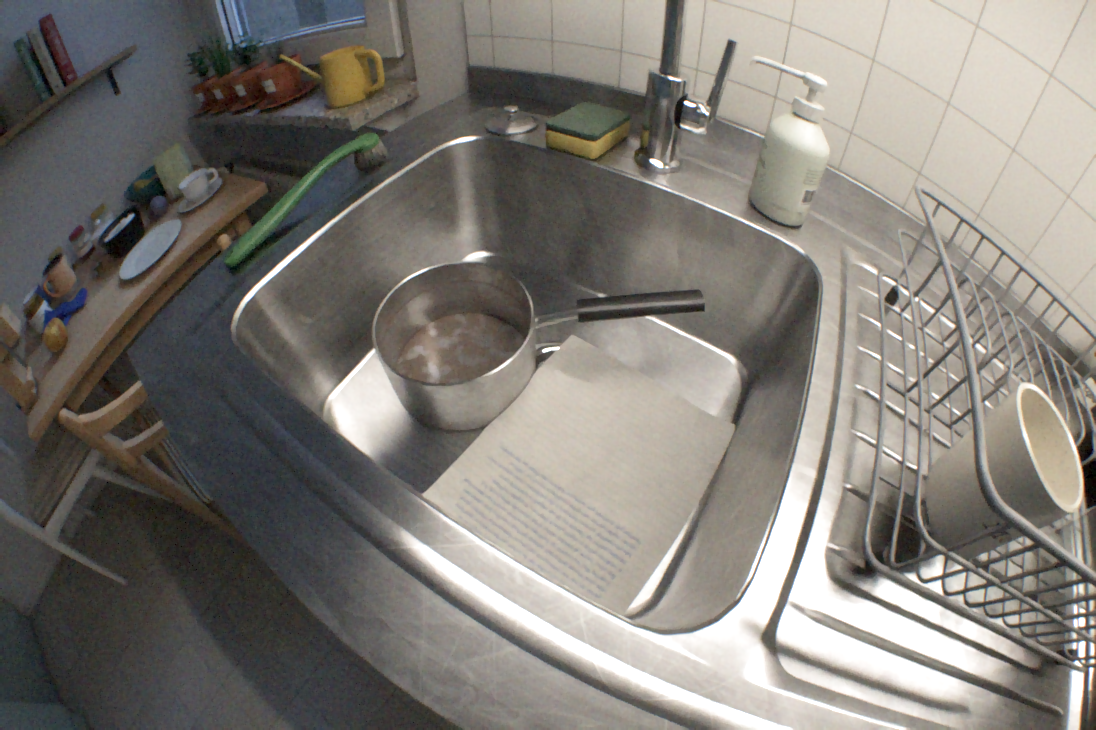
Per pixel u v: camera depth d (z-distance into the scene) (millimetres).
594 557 366
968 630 138
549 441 434
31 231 596
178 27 703
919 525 129
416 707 822
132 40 594
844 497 216
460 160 487
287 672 846
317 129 876
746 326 446
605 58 445
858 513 208
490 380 385
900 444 231
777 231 356
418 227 491
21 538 723
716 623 180
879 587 177
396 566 208
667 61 317
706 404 450
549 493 403
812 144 283
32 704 386
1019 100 140
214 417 262
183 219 762
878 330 293
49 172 577
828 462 231
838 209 396
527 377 440
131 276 628
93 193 762
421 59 590
